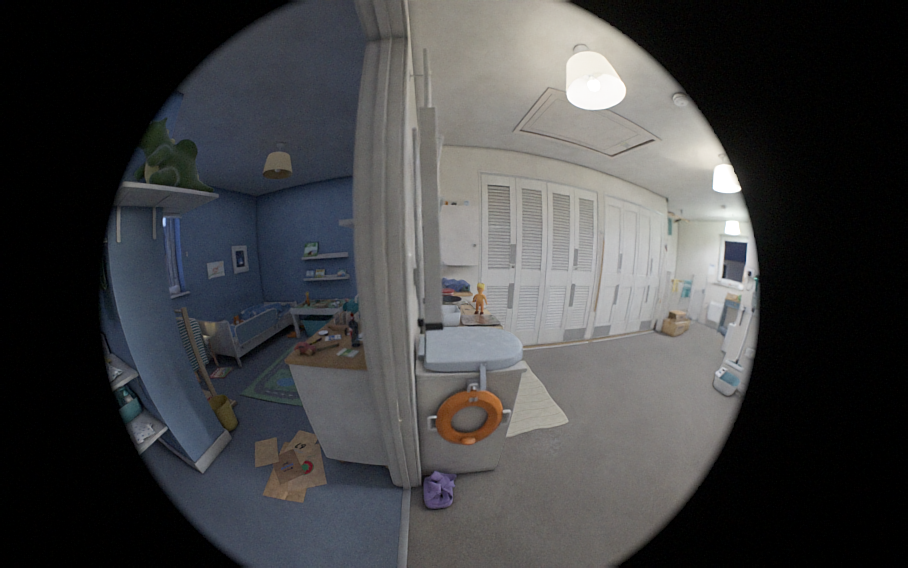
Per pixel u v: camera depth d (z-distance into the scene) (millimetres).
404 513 681
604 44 314
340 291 3053
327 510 638
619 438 889
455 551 483
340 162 2108
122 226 278
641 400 1141
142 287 438
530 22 354
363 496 757
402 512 686
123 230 289
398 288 582
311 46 467
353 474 887
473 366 747
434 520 647
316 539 470
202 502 375
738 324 707
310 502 658
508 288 2250
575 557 320
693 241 2345
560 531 474
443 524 624
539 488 744
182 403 599
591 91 561
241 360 1916
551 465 870
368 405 786
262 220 2735
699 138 488
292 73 613
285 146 1440
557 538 445
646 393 1194
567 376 1721
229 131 888
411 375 660
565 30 334
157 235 502
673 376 1252
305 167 2049
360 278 582
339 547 459
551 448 992
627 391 1304
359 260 569
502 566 382
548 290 2260
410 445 742
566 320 2358
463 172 1943
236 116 769
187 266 1502
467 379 750
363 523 606
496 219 2077
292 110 959
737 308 1249
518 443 1086
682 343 1786
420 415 794
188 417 611
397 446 728
